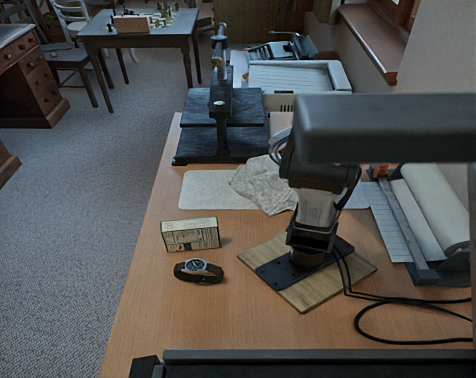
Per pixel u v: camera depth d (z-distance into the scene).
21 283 1.822
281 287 0.760
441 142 0.200
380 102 0.218
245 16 3.413
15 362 1.524
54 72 3.394
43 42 3.186
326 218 0.648
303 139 0.201
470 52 0.909
